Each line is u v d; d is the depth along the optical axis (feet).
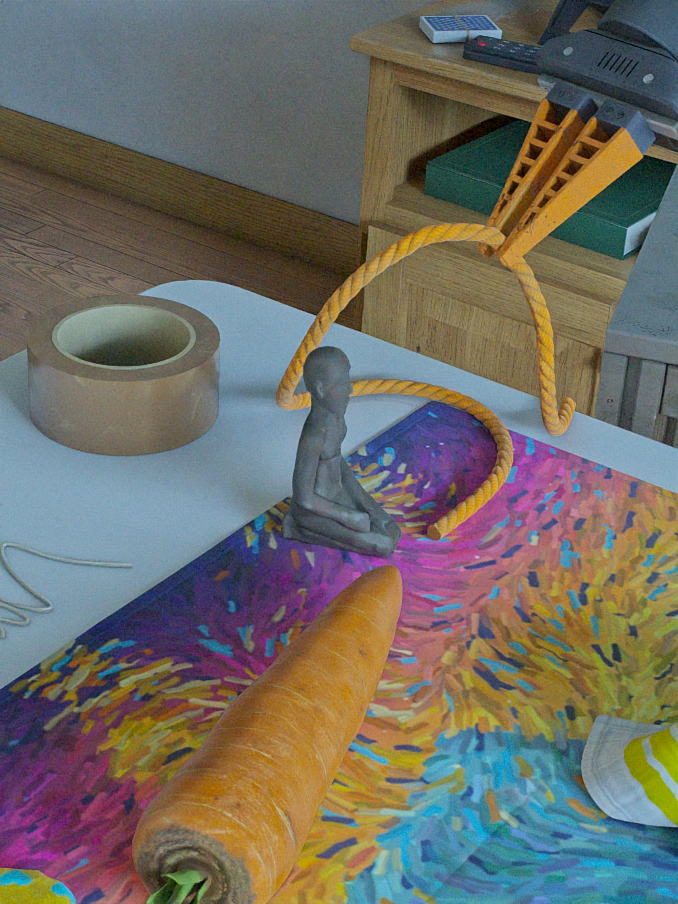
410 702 2.812
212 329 3.518
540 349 3.281
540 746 2.738
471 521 3.265
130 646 2.895
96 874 2.458
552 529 3.257
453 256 7.699
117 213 10.419
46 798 2.581
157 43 10.048
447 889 2.468
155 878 2.338
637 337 3.779
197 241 10.149
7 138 10.983
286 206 9.928
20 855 2.481
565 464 3.457
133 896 2.427
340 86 9.434
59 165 10.812
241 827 2.289
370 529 3.125
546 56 3.256
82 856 2.486
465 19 7.620
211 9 9.735
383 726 2.759
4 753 2.659
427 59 7.340
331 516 3.087
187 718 2.749
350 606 2.773
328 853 2.517
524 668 2.902
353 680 2.638
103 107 10.472
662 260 4.107
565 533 3.248
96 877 2.453
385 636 2.773
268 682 2.565
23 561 3.089
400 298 7.955
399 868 2.499
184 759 2.669
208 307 3.954
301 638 2.694
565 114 3.240
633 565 3.172
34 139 10.851
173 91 10.115
